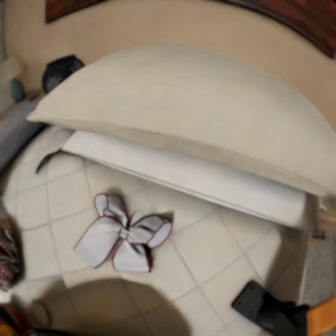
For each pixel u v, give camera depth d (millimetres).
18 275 155
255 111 135
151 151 263
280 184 235
